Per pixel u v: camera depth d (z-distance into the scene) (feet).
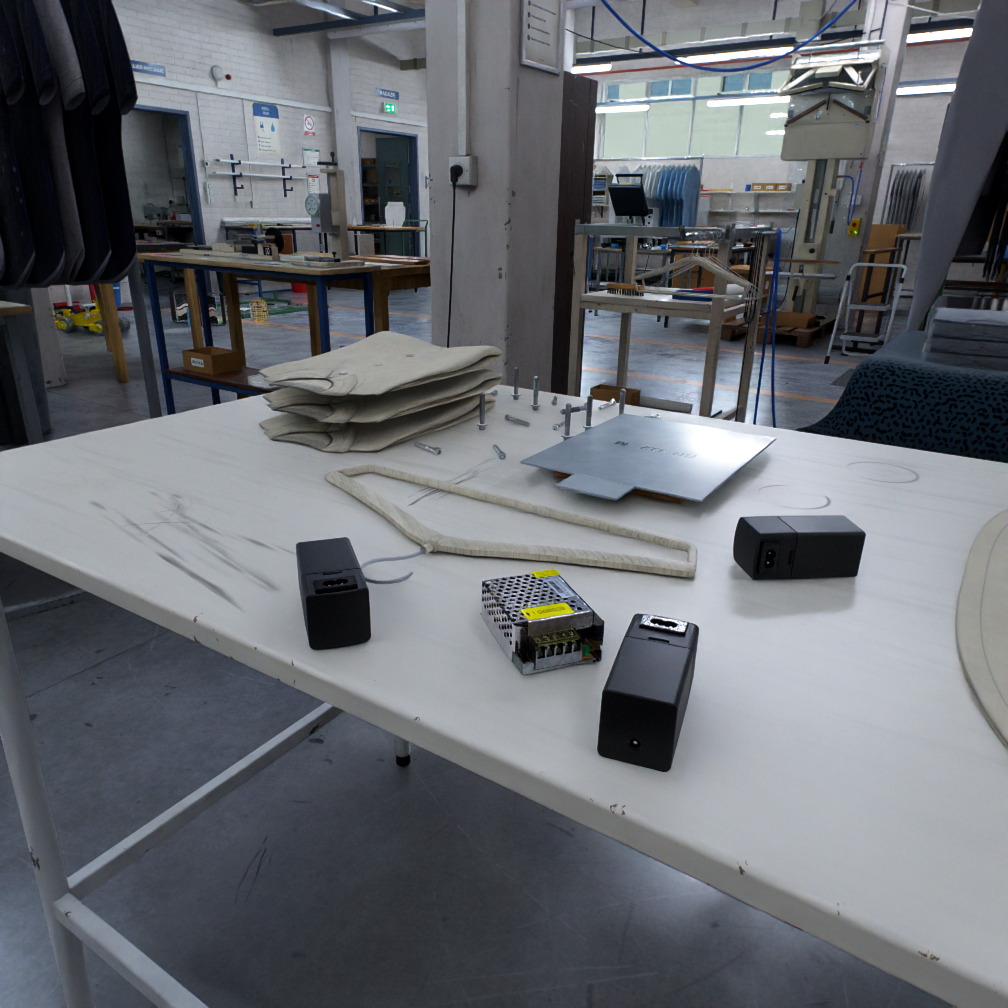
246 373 13.308
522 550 2.145
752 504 2.610
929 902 1.120
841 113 22.565
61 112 5.675
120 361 16.652
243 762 4.220
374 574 2.062
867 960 1.098
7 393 12.110
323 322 11.046
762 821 1.256
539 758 1.385
